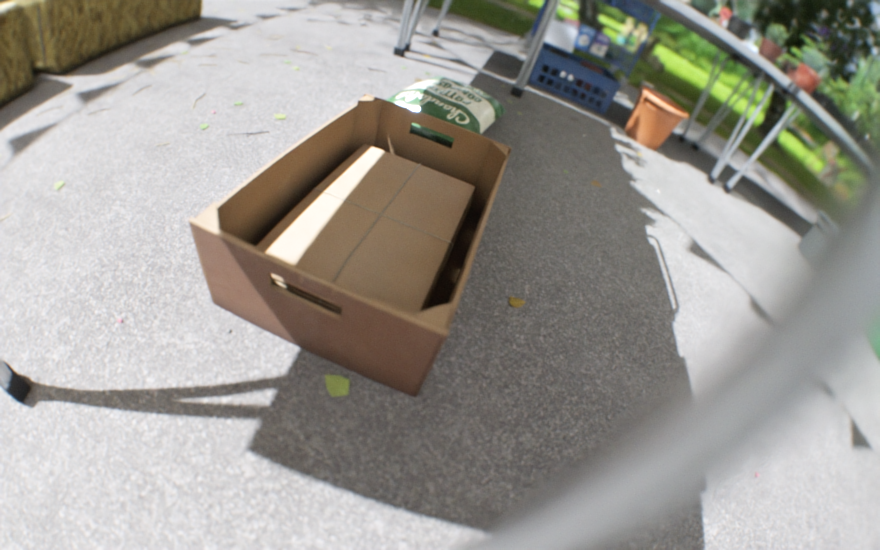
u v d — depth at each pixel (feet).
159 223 1.823
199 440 1.205
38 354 1.079
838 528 1.555
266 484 1.193
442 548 1.221
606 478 0.205
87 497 0.853
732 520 1.539
